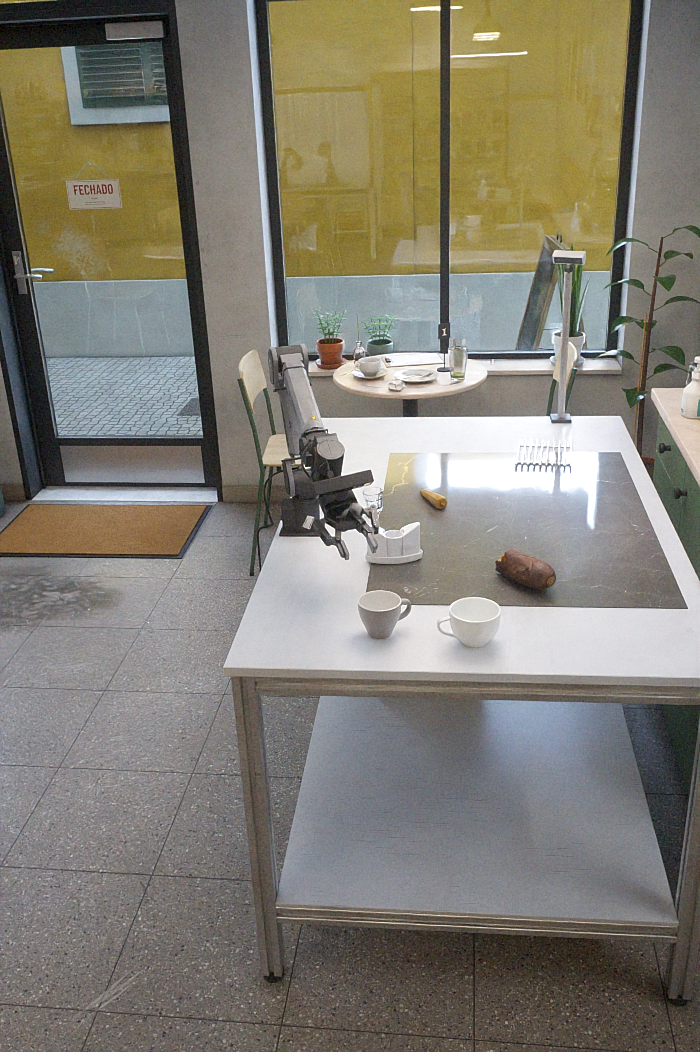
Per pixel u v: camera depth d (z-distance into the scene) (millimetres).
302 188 6634
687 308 4065
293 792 2750
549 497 2480
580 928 2028
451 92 6287
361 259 6784
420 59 6229
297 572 2164
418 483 2600
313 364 4453
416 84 6292
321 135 6481
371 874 2135
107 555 4181
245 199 4091
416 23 6148
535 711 2652
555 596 2014
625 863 2134
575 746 2508
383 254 6753
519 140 6358
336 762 2489
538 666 1785
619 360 4257
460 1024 2059
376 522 2013
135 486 4892
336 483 1970
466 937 2265
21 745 2999
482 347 6924
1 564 4154
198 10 3816
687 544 2560
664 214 3925
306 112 6433
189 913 2364
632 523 2319
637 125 3872
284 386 2290
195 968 2216
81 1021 2102
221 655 3423
